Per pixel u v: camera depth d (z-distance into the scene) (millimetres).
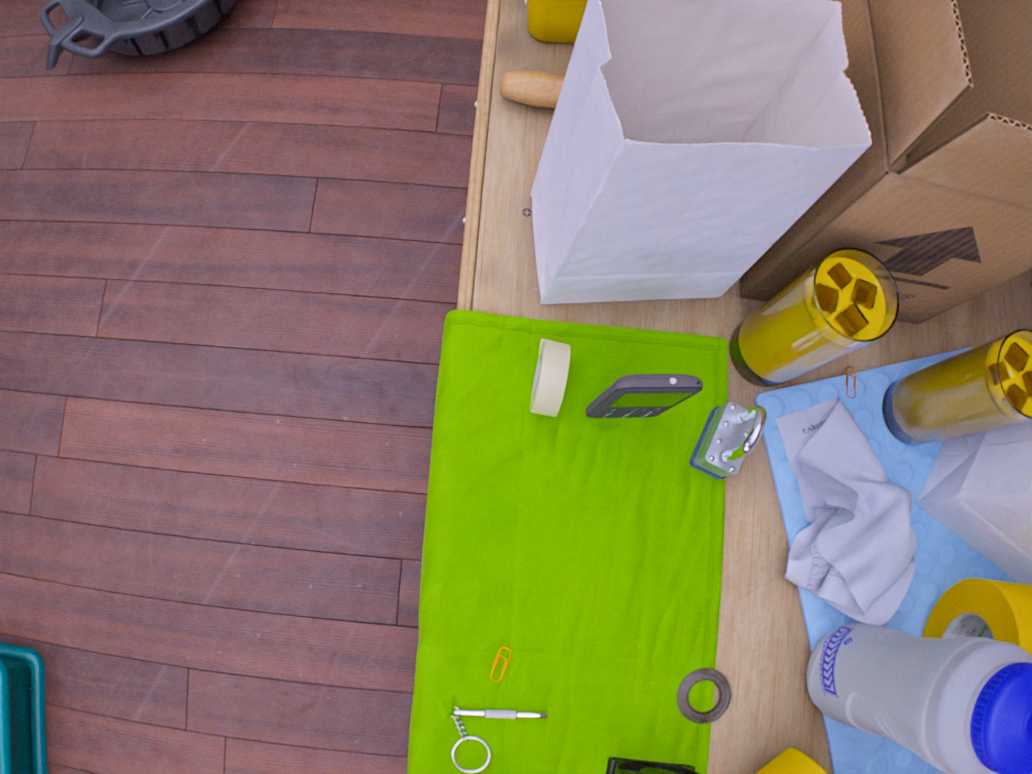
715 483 600
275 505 1439
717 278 580
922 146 640
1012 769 347
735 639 580
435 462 594
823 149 366
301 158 1569
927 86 347
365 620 1416
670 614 579
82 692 1334
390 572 1437
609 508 589
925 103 350
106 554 1390
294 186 1557
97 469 1417
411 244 1556
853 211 448
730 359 621
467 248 618
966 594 541
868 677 475
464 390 593
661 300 624
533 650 565
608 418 602
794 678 579
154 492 1421
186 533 1413
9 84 1547
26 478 1398
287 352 1495
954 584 600
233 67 1596
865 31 420
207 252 1516
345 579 1427
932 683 401
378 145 1589
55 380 1440
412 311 1531
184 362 1472
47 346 1450
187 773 1328
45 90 1552
